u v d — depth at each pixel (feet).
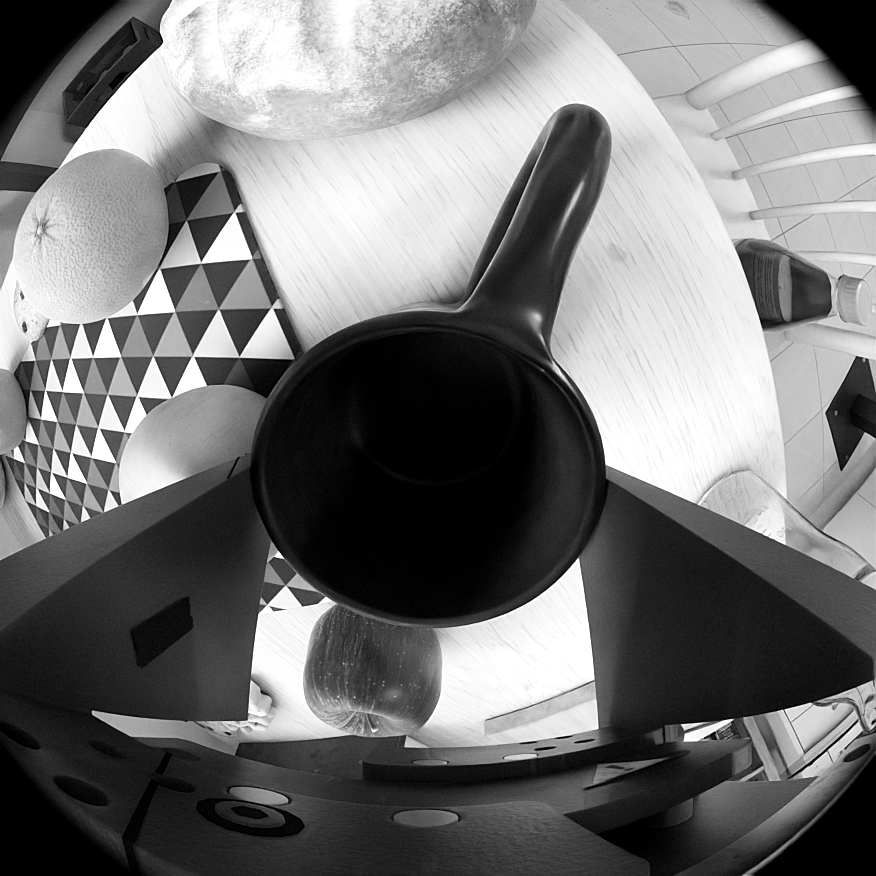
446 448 0.532
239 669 0.220
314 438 0.393
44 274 0.227
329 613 0.592
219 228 0.428
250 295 0.466
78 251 0.244
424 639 0.575
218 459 0.344
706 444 0.546
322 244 0.451
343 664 0.490
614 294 0.468
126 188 0.264
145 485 0.323
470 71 0.273
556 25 0.307
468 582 0.360
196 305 0.468
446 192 0.426
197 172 0.392
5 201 0.777
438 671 0.555
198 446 0.335
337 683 0.470
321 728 0.899
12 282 0.418
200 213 0.418
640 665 0.193
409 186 0.424
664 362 0.500
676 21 1.500
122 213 0.271
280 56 0.199
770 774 1.516
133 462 0.316
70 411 0.529
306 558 0.310
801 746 1.345
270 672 0.785
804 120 1.661
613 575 0.252
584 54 0.328
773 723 2.009
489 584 0.345
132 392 0.516
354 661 0.492
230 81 0.219
